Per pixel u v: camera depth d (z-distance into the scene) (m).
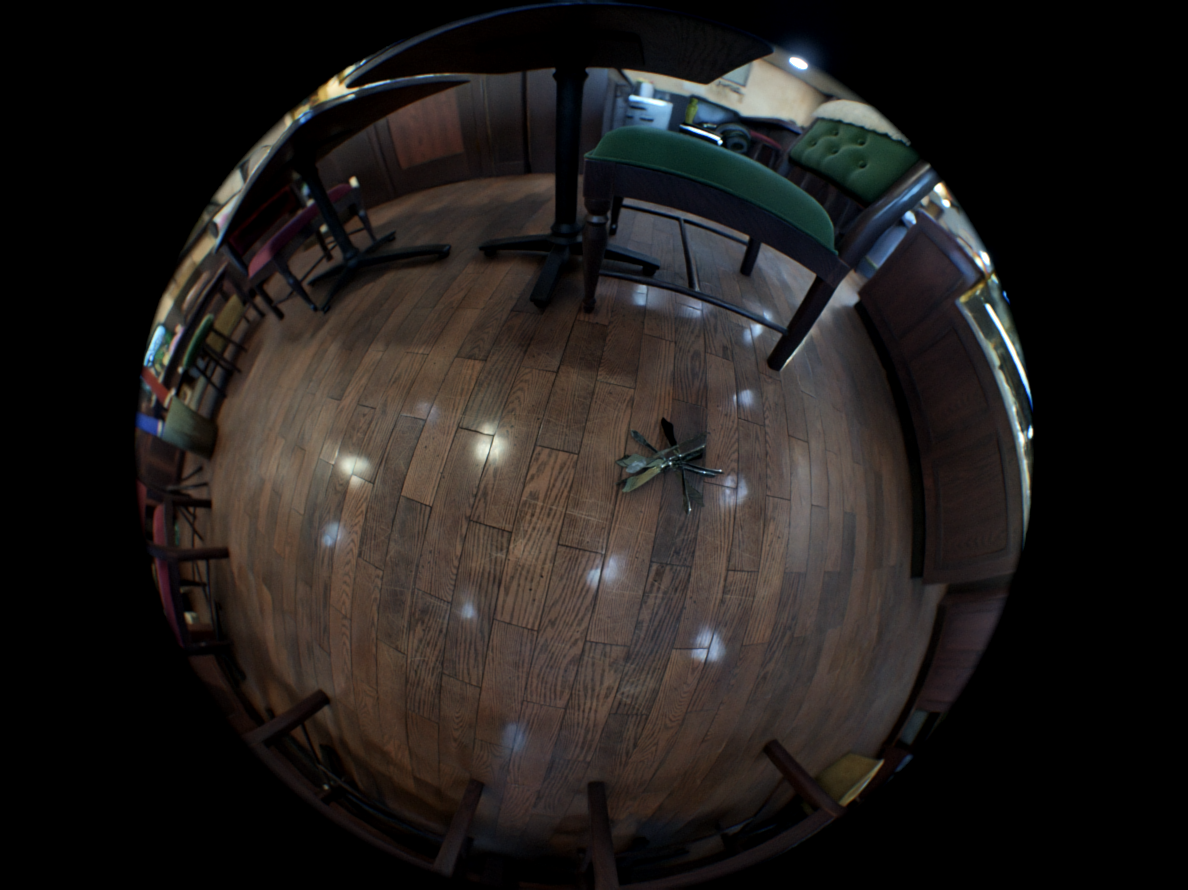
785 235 0.226
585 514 0.406
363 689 0.251
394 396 0.454
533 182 0.881
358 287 0.585
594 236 0.339
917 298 0.301
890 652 0.257
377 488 0.395
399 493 0.396
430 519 0.387
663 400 0.476
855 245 0.160
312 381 0.461
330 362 0.481
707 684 0.314
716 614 0.360
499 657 0.324
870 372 0.606
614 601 0.366
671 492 0.424
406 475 0.408
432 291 0.556
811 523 0.414
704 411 0.475
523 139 0.701
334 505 0.374
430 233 0.684
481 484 0.412
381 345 0.496
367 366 0.476
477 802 0.135
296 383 0.458
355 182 0.661
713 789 0.185
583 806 0.185
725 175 0.182
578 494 0.416
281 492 0.361
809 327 0.367
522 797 0.190
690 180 0.207
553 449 0.436
